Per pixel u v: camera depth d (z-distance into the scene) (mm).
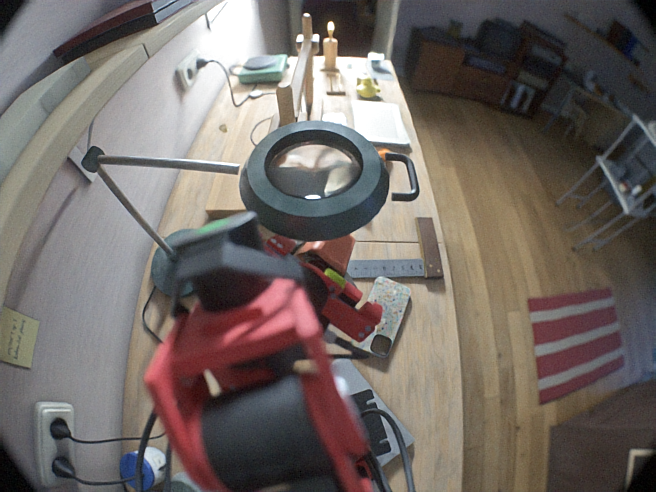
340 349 458
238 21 894
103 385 334
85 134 307
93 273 355
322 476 79
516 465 873
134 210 333
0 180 84
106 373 351
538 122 2347
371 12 3457
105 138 361
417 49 1933
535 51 1589
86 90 130
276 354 141
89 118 135
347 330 250
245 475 72
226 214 564
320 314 217
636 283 1367
